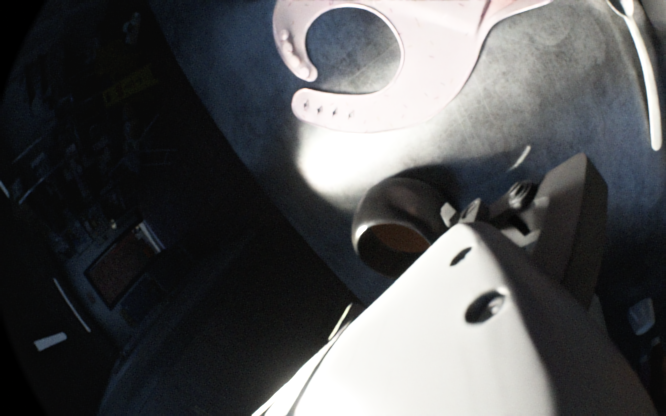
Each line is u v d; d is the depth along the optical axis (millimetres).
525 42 138
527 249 248
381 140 238
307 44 200
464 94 185
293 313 1424
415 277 52
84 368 775
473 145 209
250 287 1262
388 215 211
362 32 180
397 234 286
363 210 233
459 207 251
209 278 1585
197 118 1534
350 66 203
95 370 1001
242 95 258
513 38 141
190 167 1933
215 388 831
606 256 206
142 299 3126
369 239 288
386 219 212
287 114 255
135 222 3697
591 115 144
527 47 140
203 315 1076
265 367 1115
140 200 3040
